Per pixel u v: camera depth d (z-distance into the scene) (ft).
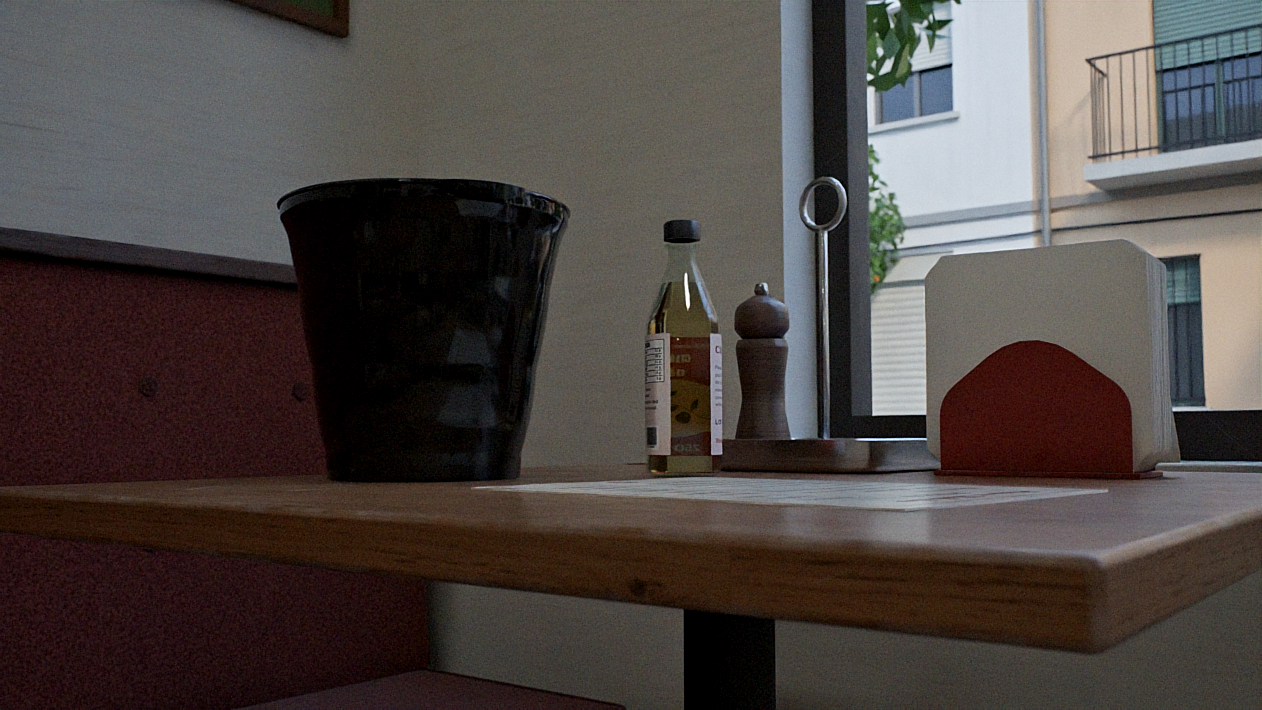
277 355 4.849
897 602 1.131
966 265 2.909
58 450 4.087
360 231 2.533
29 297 4.075
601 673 4.936
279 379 4.842
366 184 2.509
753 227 4.554
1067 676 3.718
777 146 4.501
